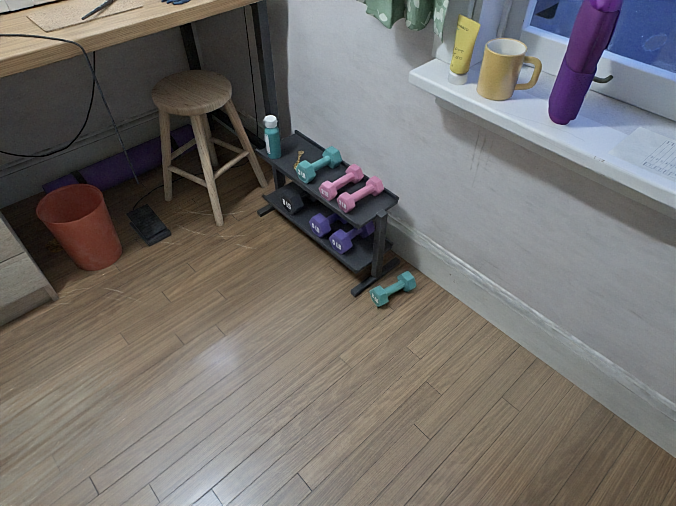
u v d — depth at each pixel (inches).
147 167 76.34
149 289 61.80
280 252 66.32
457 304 60.31
